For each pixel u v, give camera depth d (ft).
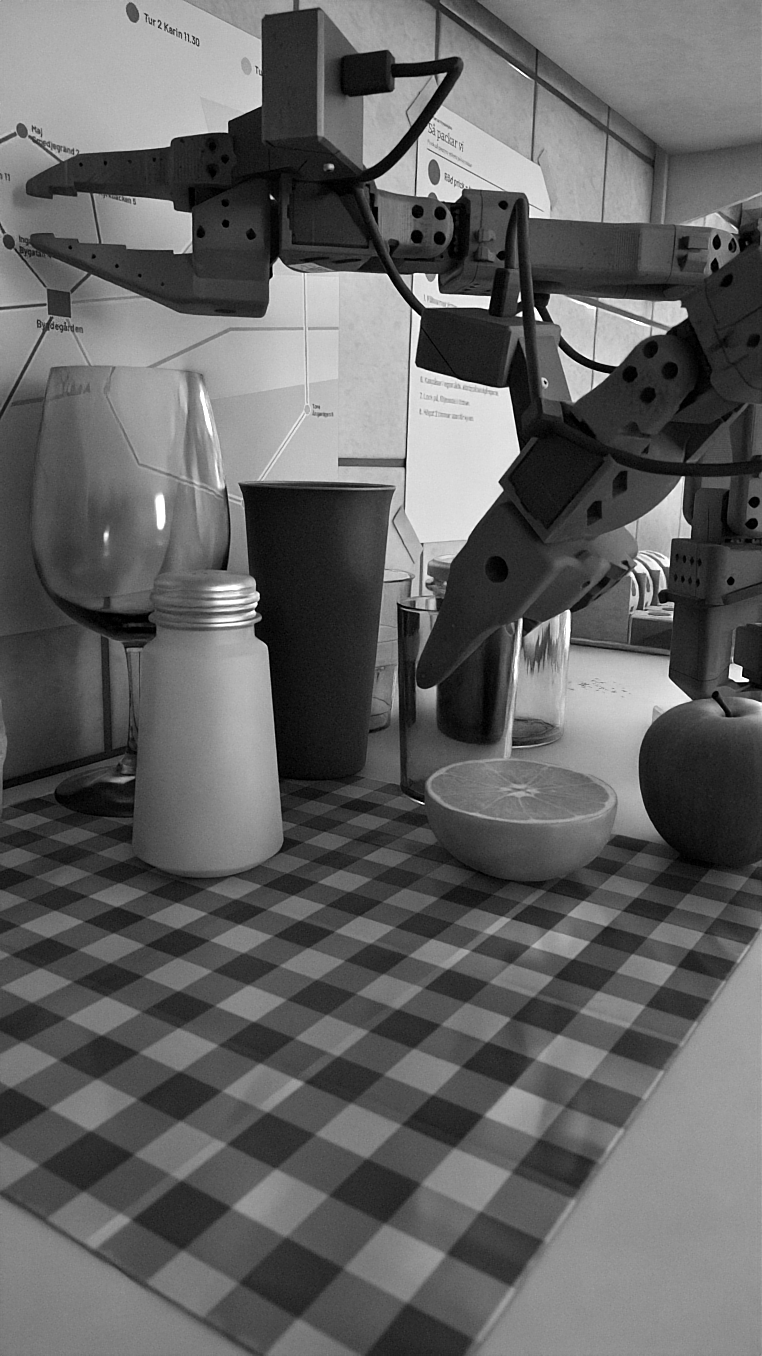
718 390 1.022
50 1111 0.793
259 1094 0.820
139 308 1.650
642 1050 0.894
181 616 1.179
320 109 1.140
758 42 2.469
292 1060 0.867
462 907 1.171
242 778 1.206
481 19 2.395
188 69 1.670
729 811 1.215
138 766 1.235
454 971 1.024
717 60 2.585
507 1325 0.609
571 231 1.457
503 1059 0.875
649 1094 0.833
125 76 1.568
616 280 1.493
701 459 1.707
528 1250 0.664
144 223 1.636
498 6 2.307
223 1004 0.953
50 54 1.455
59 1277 0.637
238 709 1.194
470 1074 0.853
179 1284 0.631
